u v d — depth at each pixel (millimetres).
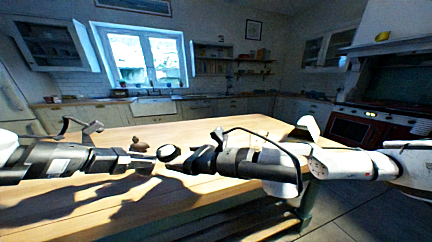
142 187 418
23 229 301
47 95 1862
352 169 258
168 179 451
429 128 1140
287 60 3203
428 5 1197
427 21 1214
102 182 437
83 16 1861
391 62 1745
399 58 1681
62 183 432
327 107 1976
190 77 2657
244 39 2736
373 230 984
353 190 1334
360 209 1140
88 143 296
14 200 372
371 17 1524
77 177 458
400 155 264
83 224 312
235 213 927
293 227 973
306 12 2625
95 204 361
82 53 1773
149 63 2505
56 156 250
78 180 445
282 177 220
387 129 1417
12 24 1491
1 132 227
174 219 471
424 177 237
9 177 202
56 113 1726
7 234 292
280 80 3443
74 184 428
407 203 1198
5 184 201
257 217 901
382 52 1478
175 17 2213
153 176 464
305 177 689
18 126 1606
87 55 1823
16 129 1610
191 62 2548
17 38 1541
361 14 1933
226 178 457
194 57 2310
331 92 2443
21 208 349
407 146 257
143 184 430
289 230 980
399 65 1589
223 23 2490
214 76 2725
